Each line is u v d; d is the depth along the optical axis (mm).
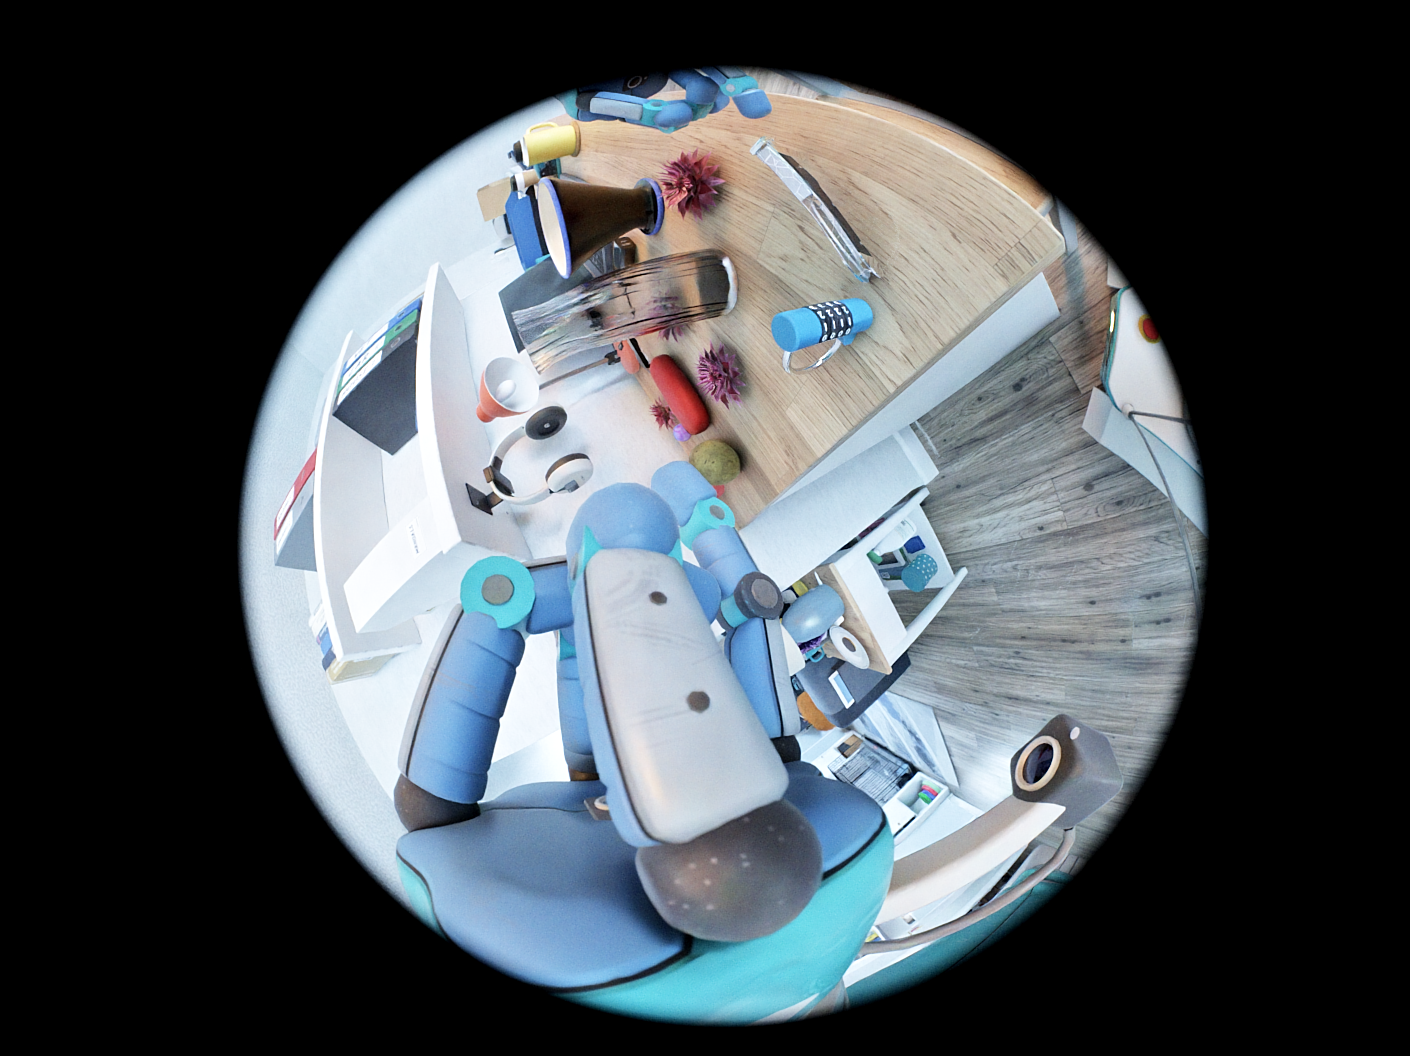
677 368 409
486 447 549
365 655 273
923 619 803
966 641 1009
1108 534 320
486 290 644
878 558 881
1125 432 164
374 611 256
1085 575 420
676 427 521
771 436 332
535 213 361
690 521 88
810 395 239
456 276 626
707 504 88
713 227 174
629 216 185
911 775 1973
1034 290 80
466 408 486
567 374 531
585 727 59
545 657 538
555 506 595
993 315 114
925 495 887
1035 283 69
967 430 642
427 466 306
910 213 66
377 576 266
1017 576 675
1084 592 431
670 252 244
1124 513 257
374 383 294
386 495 488
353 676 291
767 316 216
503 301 436
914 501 870
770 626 72
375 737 341
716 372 306
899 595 1330
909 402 325
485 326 624
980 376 511
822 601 765
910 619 1329
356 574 249
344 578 271
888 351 149
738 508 558
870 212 82
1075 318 178
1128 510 242
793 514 697
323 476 233
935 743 1534
